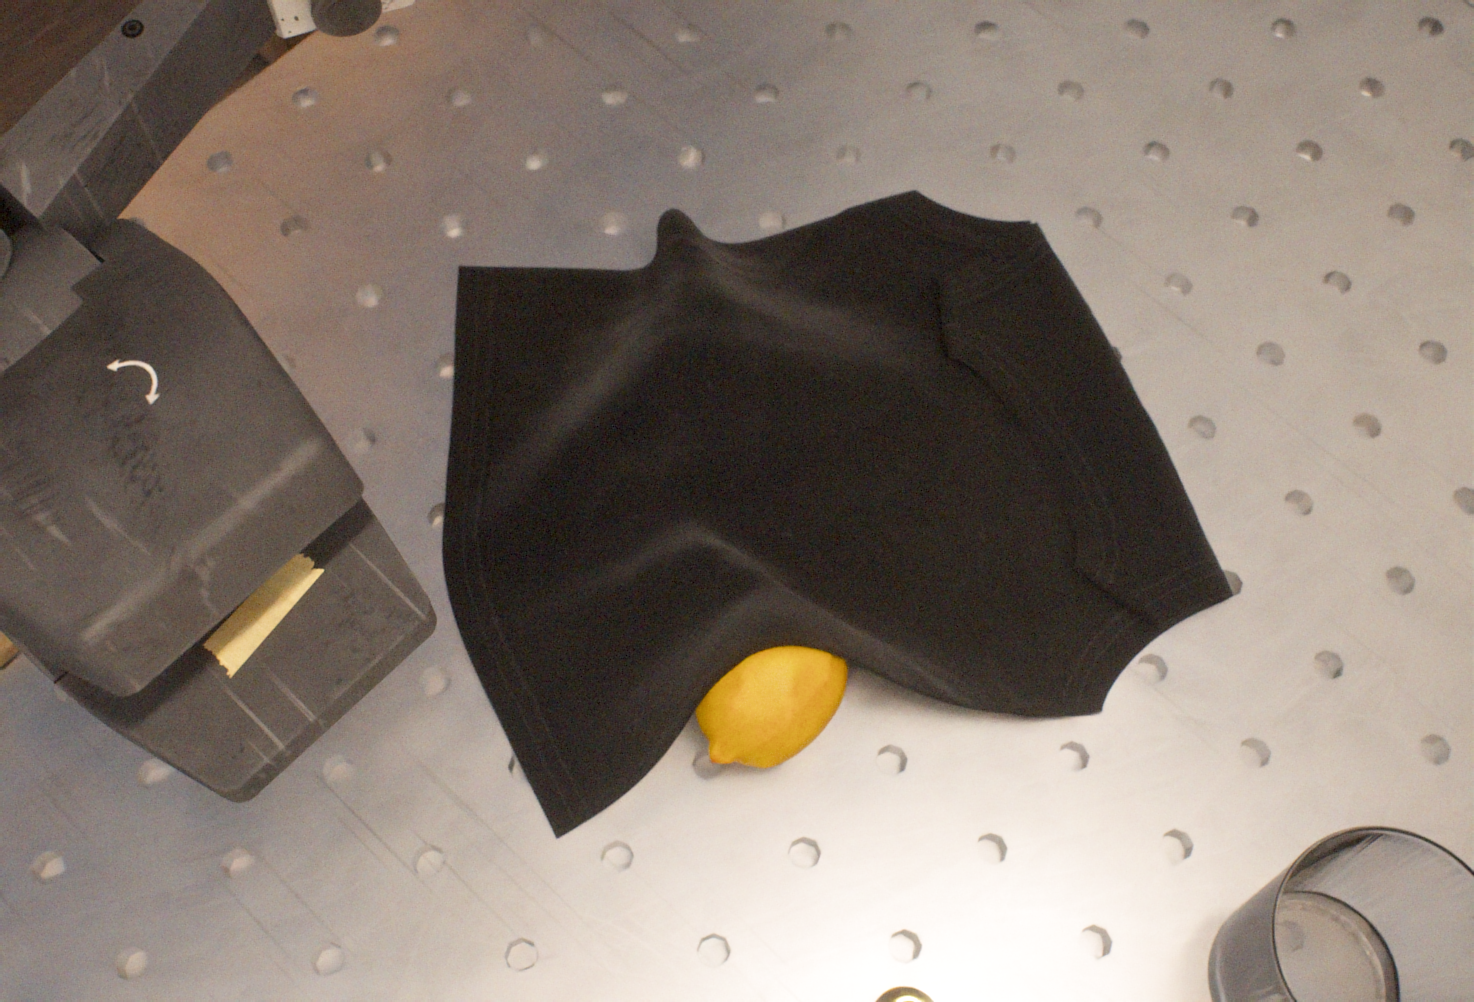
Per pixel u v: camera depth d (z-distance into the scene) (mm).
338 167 771
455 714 665
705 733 635
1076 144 783
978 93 794
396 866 640
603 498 690
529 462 692
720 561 669
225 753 358
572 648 673
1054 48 806
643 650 671
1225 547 700
